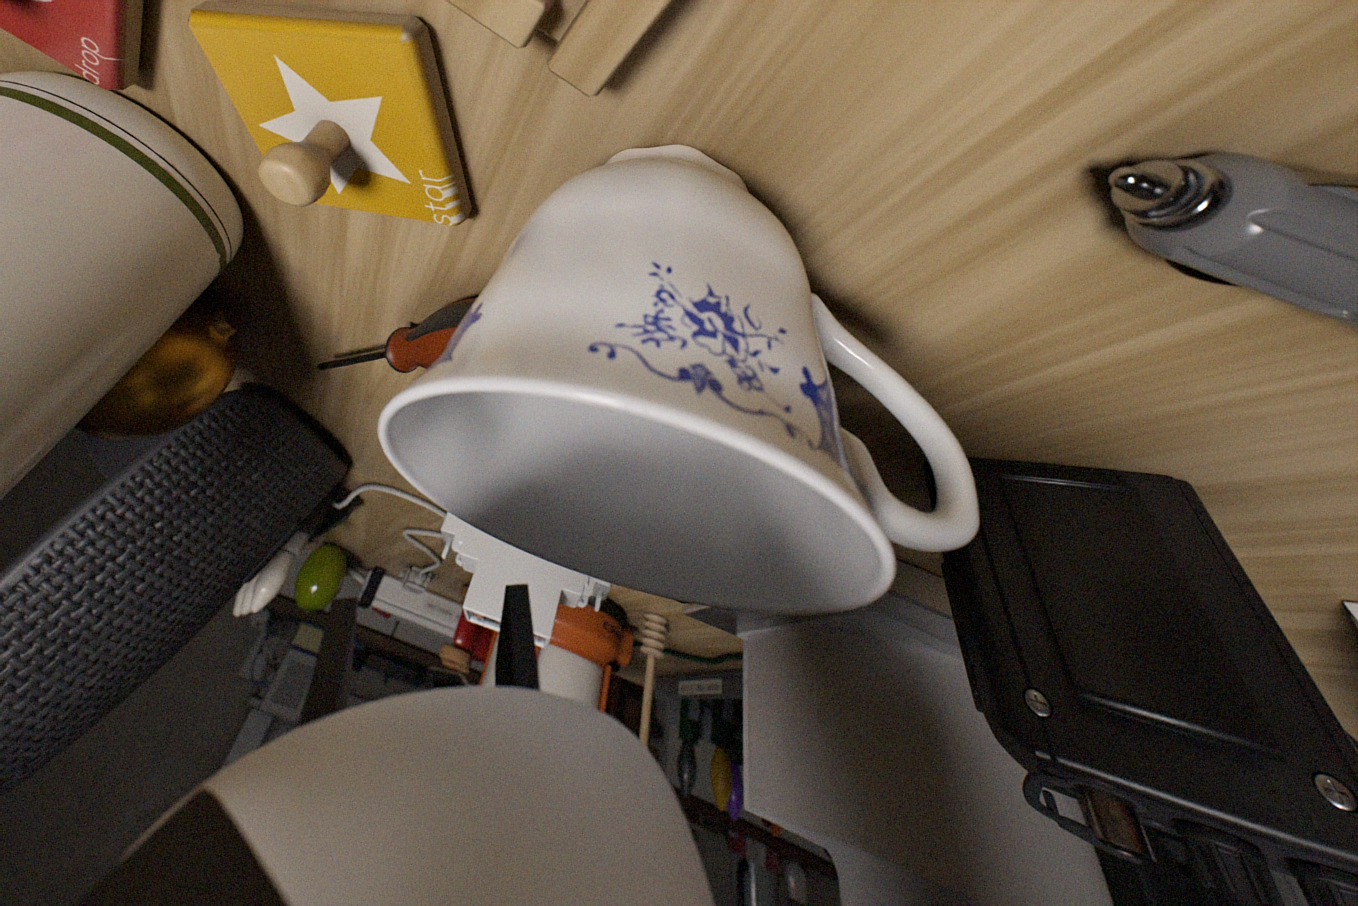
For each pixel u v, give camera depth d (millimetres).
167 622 304
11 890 1548
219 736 1783
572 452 134
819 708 279
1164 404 151
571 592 273
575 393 66
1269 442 151
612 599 482
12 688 265
